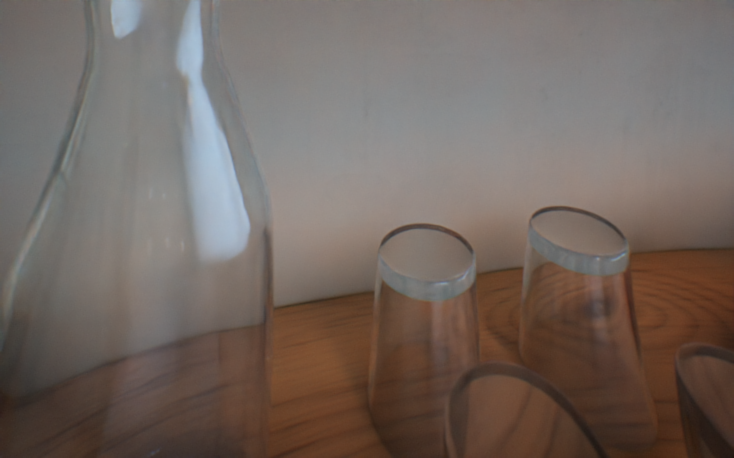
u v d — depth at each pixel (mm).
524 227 352
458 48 325
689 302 332
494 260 349
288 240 311
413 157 326
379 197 323
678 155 378
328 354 277
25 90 267
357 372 267
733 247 396
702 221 389
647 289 337
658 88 367
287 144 304
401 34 315
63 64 270
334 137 311
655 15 360
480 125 335
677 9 364
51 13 266
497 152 341
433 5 318
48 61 268
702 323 319
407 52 317
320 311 307
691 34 369
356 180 318
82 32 270
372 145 318
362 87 312
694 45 371
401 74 318
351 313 306
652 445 253
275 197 306
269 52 295
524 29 335
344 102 310
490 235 346
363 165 318
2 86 265
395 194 326
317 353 278
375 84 314
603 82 355
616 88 358
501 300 319
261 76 296
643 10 357
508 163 344
